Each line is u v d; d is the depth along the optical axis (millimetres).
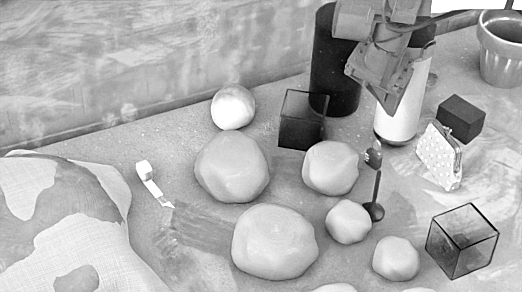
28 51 1578
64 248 1358
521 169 1687
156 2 1625
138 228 1554
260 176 1561
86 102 1702
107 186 1486
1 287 1316
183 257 1511
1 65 1571
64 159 1521
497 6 1371
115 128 1731
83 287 1353
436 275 1502
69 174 1471
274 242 1431
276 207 1484
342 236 1524
